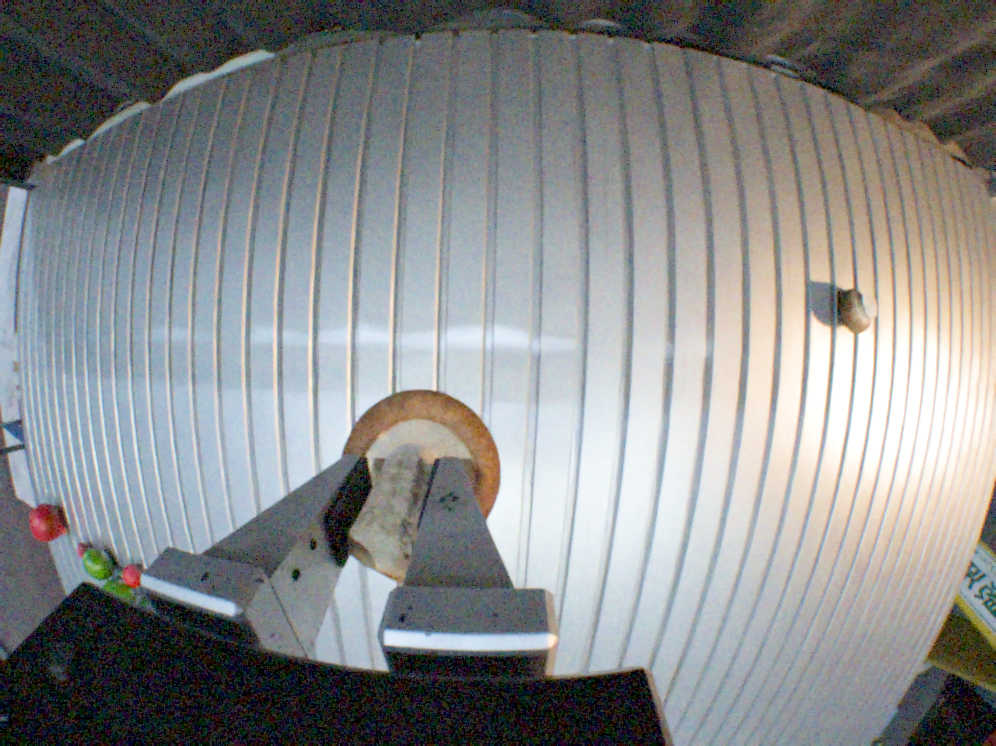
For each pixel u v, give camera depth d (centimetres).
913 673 32.9
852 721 34.8
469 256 35.4
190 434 39.4
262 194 36.6
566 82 33.2
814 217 31.8
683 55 32.6
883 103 41.0
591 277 34.6
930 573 32.0
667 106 32.5
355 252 36.9
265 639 5.3
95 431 41.5
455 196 35.0
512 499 36.6
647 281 34.1
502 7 47.4
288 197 37.3
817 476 34.0
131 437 40.6
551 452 36.0
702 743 37.3
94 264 39.6
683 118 32.4
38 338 42.2
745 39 27.4
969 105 18.8
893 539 32.8
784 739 36.2
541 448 36.0
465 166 34.8
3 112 23.8
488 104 34.2
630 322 35.0
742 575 35.2
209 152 37.1
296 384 37.6
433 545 7.3
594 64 32.8
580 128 34.7
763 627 35.3
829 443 33.3
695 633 36.1
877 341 31.9
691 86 32.6
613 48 33.5
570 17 31.1
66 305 40.8
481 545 7.3
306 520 8.0
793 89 30.5
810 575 35.0
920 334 30.8
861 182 30.5
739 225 32.9
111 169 38.5
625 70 32.5
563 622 37.2
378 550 9.2
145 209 38.2
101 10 18.8
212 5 25.7
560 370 35.4
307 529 7.7
